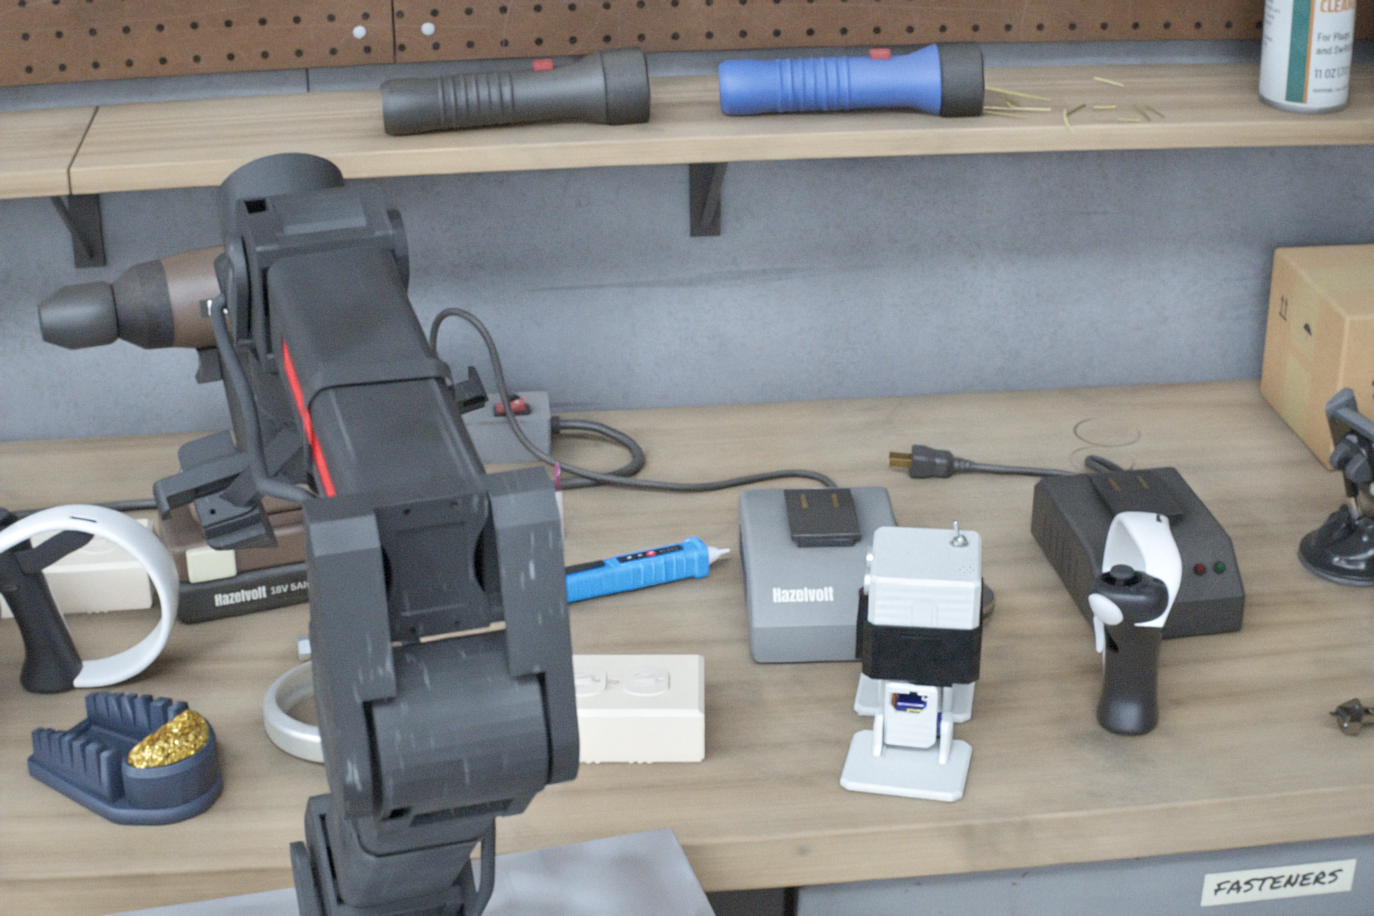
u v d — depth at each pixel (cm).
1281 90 160.2
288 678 139.0
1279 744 134.5
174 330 141.5
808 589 144.1
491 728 76.7
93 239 169.6
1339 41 157.9
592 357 178.5
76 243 165.8
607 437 175.7
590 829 127.9
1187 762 133.0
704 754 134.9
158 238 170.7
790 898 135.4
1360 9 169.2
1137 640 132.1
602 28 164.5
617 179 172.3
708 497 166.1
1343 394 154.6
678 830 127.7
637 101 155.7
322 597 74.1
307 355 84.3
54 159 153.3
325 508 74.7
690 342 178.8
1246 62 172.9
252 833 127.6
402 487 75.9
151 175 152.0
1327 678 141.3
